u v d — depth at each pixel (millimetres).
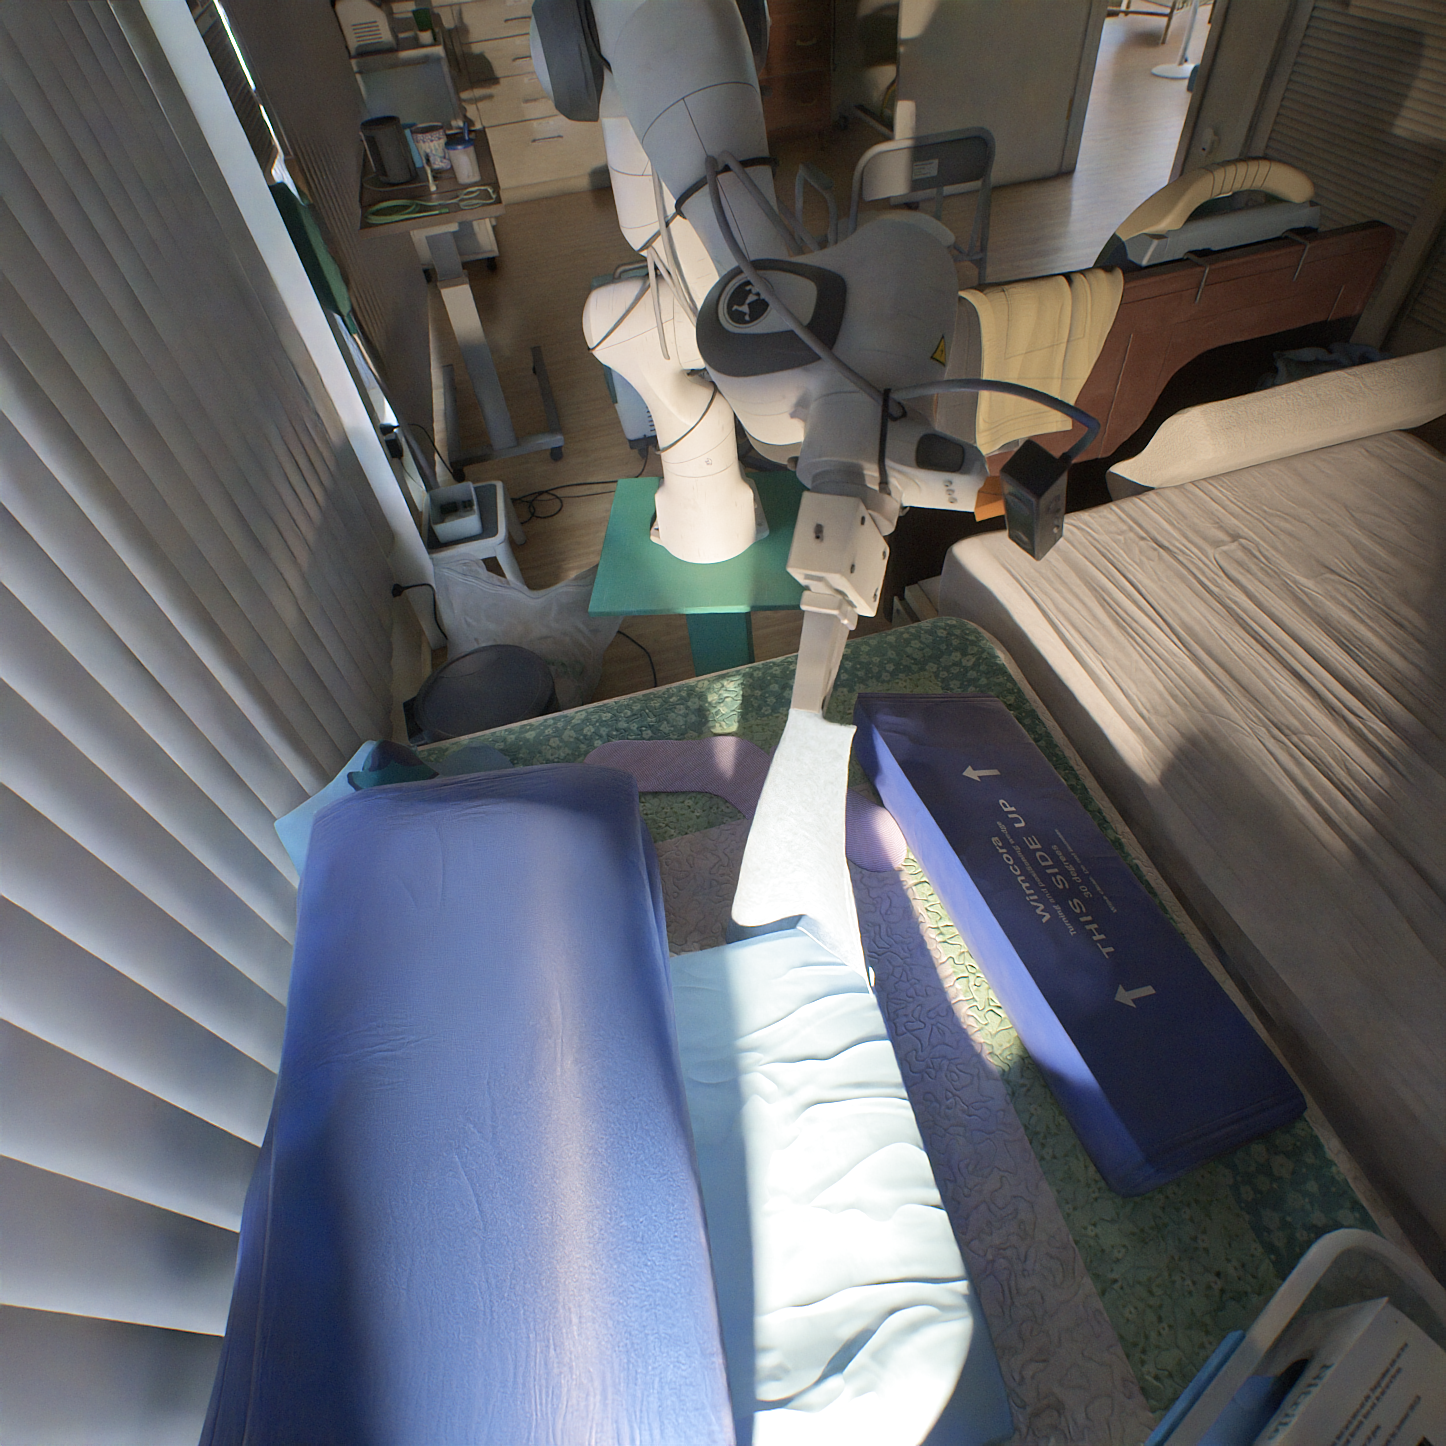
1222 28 3024
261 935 893
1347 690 1065
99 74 1027
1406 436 1414
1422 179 2520
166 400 982
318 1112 649
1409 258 2606
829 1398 543
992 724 989
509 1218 590
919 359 541
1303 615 1157
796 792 633
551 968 699
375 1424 517
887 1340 566
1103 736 1070
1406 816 941
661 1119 582
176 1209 668
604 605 1224
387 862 793
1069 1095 701
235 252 1401
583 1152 581
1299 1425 473
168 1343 610
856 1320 582
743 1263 618
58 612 708
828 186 2402
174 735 840
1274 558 1237
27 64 863
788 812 657
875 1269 604
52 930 601
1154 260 1324
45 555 707
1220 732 1039
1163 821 985
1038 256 3569
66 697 682
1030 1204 705
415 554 2043
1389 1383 481
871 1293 594
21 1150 538
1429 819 936
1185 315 1356
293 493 1341
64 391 786
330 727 1262
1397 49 2495
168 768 798
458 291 2328
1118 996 734
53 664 673
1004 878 798
